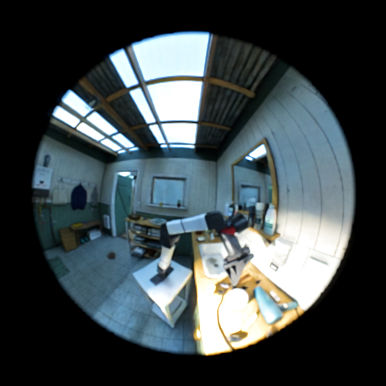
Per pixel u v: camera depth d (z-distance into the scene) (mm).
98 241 855
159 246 1130
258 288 134
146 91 277
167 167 1567
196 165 1606
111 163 1485
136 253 988
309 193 119
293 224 187
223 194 1244
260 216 389
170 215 1482
